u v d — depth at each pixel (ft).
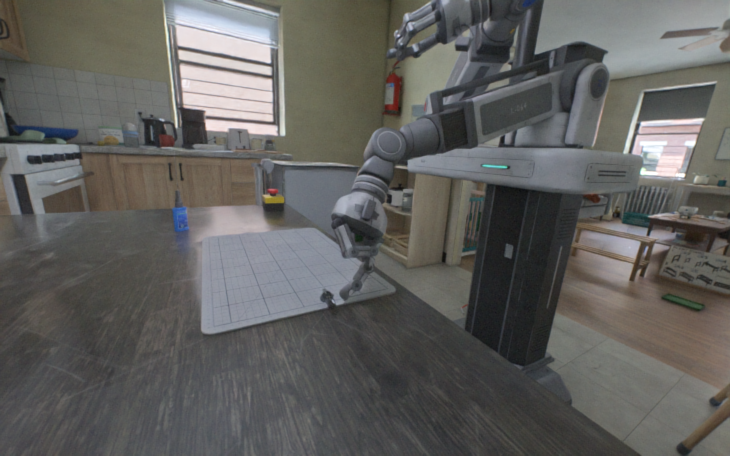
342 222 1.442
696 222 9.878
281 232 2.637
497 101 1.749
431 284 7.161
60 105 6.615
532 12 2.481
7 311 1.260
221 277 1.673
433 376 1.016
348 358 1.083
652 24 10.672
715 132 14.381
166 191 6.394
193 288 1.547
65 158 4.593
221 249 2.125
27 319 1.213
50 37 6.306
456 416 0.864
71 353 1.035
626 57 14.019
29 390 0.876
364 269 1.474
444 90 1.721
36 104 6.427
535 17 2.486
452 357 1.118
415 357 1.107
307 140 9.664
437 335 1.251
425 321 1.353
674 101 15.790
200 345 1.111
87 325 1.194
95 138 7.041
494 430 0.826
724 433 3.501
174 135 7.354
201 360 1.034
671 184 14.419
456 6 1.664
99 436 0.751
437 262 8.618
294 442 0.762
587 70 1.838
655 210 16.087
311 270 1.837
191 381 0.940
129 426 0.781
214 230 2.621
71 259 1.834
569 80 1.885
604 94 1.930
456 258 8.459
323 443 0.763
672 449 3.266
